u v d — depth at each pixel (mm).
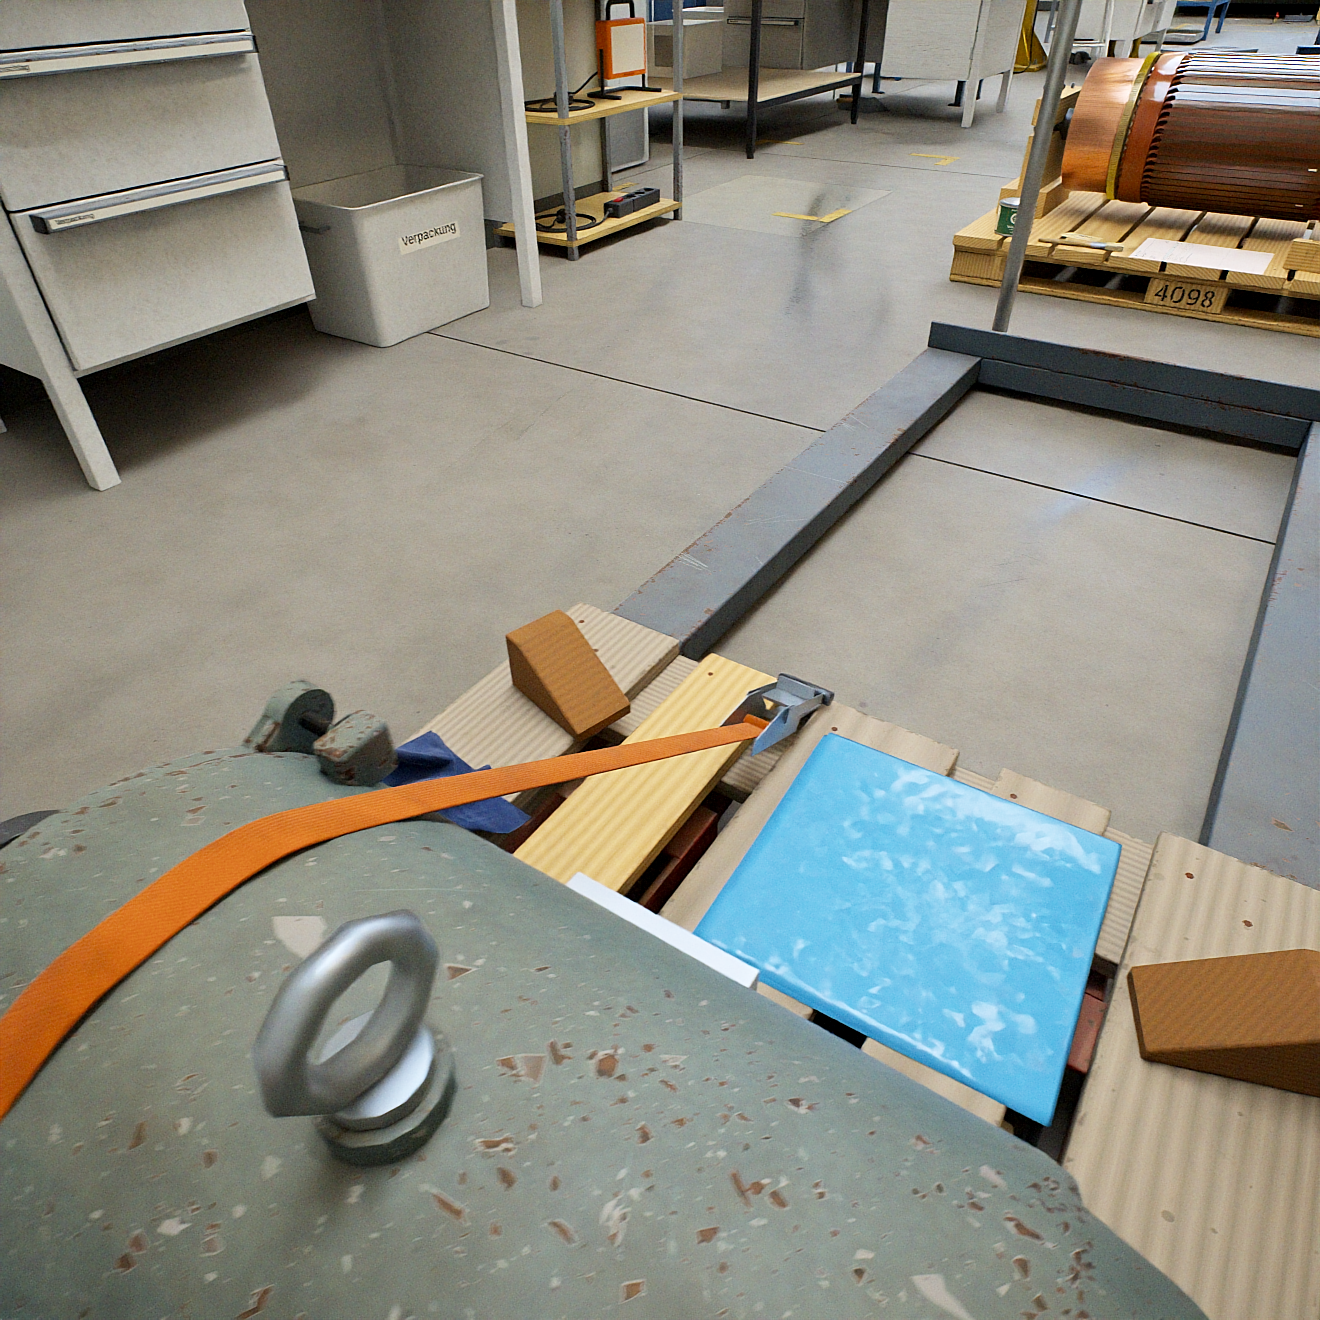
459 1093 285
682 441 1755
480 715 927
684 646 1138
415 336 2255
